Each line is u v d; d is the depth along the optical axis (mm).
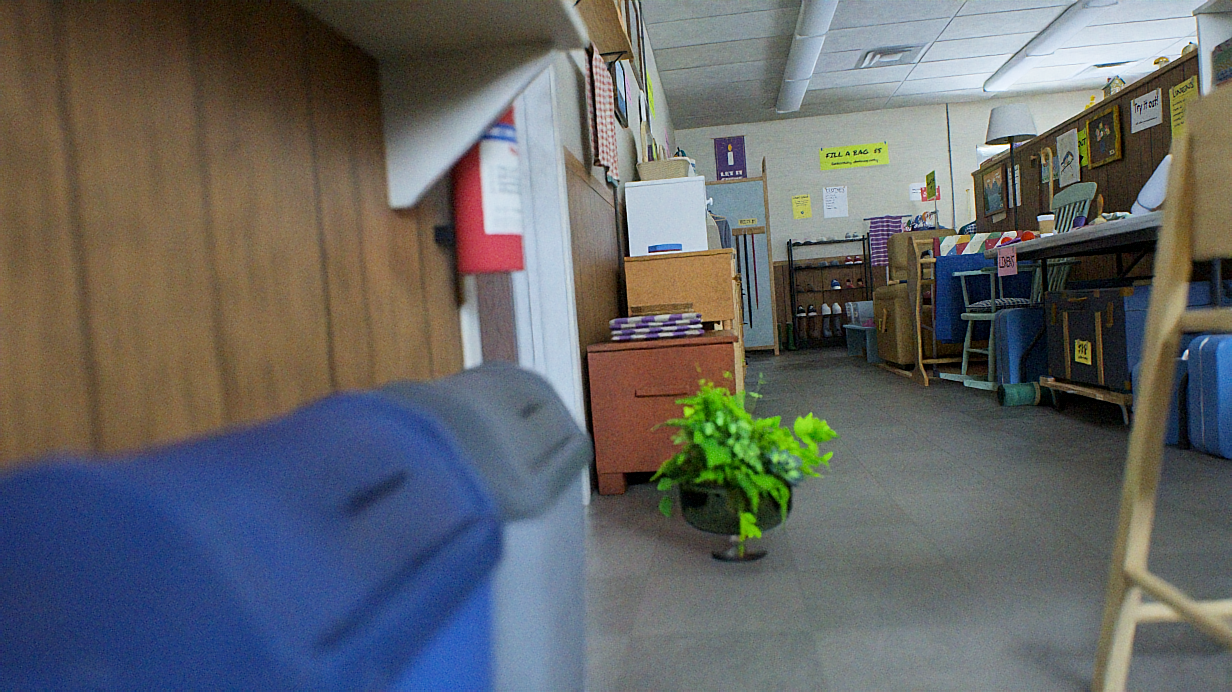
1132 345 2757
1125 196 4015
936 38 6871
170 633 343
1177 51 7689
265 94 809
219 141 727
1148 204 2548
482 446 737
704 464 1755
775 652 1243
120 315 592
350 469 495
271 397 784
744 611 1424
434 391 740
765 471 1668
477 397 802
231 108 749
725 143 9578
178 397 650
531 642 767
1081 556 1562
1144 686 1038
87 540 346
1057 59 7723
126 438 589
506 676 762
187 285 670
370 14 934
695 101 8380
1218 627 780
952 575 1519
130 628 345
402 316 1121
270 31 825
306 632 367
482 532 566
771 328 8648
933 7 6094
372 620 401
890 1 5913
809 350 9167
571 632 908
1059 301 3280
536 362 2328
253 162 780
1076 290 3119
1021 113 5085
